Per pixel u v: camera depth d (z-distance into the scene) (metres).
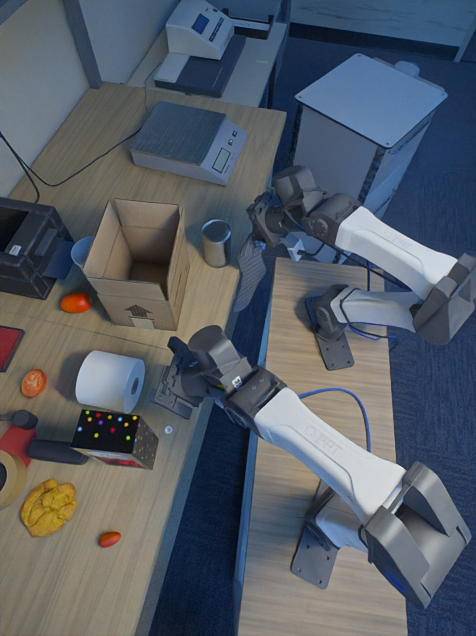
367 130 1.401
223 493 1.593
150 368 0.909
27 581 0.703
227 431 1.716
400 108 1.471
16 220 0.979
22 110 1.180
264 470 0.800
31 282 0.913
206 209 1.161
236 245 1.096
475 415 1.775
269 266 2.166
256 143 1.315
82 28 1.276
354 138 1.440
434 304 0.583
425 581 0.379
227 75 1.687
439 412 1.778
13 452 0.801
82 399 0.792
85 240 0.921
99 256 0.827
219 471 1.634
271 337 0.951
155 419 0.851
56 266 0.962
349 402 0.874
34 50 1.175
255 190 1.205
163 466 0.804
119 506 0.766
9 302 0.989
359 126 1.412
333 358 0.916
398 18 3.102
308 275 1.045
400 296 0.699
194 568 1.464
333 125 1.466
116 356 0.820
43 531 0.728
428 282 0.581
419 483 0.382
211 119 1.257
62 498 0.750
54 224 0.963
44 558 0.721
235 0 2.090
